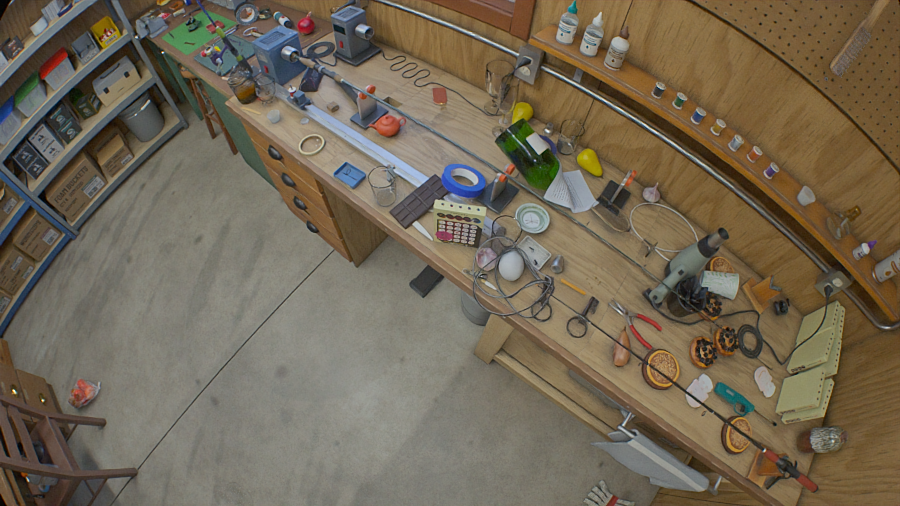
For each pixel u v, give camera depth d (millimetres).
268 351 1722
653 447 829
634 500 1462
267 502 1394
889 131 433
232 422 1547
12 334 1539
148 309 1759
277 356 1715
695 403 825
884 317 683
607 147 1134
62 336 1609
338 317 1824
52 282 1762
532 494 1486
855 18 360
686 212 1087
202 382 1617
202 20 1588
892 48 326
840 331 761
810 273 851
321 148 1137
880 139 463
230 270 1901
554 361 1529
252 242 1985
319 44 1412
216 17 1591
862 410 647
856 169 570
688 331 924
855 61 418
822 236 652
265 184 2166
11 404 809
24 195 1398
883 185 524
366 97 1116
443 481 1505
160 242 1954
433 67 1351
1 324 1467
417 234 1020
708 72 729
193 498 1346
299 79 1309
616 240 1042
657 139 981
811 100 572
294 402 1622
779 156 729
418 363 1745
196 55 1398
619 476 1519
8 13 855
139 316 1735
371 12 1319
